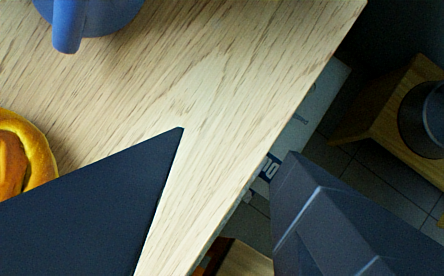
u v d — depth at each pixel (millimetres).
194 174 350
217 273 513
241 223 1262
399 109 1092
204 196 351
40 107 341
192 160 350
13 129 298
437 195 1309
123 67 346
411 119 1062
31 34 340
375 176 1294
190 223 350
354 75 1289
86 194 55
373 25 1150
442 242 1310
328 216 67
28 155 299
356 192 70
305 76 357
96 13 295
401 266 52
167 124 348
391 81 1166
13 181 290
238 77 353
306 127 1076
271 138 355
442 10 1000
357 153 1290
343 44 1270
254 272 517
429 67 1104
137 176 63
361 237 57
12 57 339
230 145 352
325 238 66
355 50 1263
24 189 301
